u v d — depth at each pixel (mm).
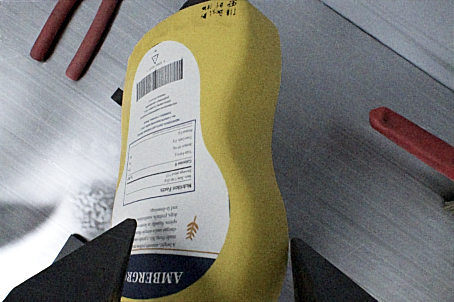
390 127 325
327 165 398
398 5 332
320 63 400
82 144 396
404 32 363
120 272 125
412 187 399
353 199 398
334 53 400
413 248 398
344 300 125
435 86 401
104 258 127
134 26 398
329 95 399
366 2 357
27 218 394
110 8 388
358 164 398
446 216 399
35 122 396
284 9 400
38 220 394
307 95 399
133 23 398
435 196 399
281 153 398
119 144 396
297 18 400
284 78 399
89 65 397
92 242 135
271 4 400
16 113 396
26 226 394
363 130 399
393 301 397
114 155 396
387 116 328
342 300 125
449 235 398
